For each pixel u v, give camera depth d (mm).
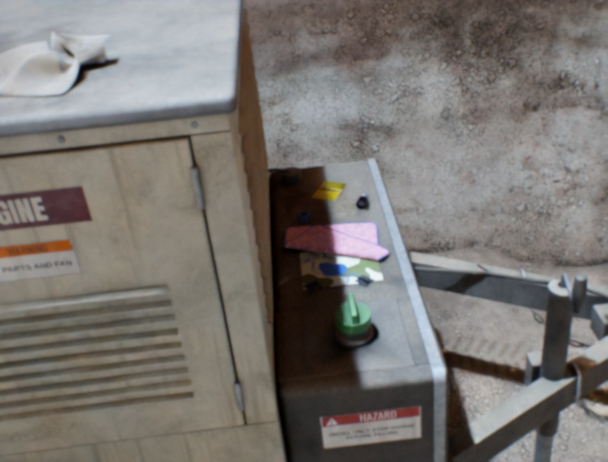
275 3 2877
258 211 1290
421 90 3063
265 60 2958
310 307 1546
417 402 1370
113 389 1248
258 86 2997
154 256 1108
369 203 1900
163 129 1001
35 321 1149
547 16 2986
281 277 1648
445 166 3102
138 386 1249
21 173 1017
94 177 1028
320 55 2988
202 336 1201
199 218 1077
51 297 1136
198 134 1010
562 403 1728
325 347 1428
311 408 1359
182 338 1200
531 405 1651
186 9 1367
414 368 1357
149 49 1170
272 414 1318
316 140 3052
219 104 971
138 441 1329
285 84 3012
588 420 2226
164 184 1042
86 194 1042
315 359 1400
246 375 1261
